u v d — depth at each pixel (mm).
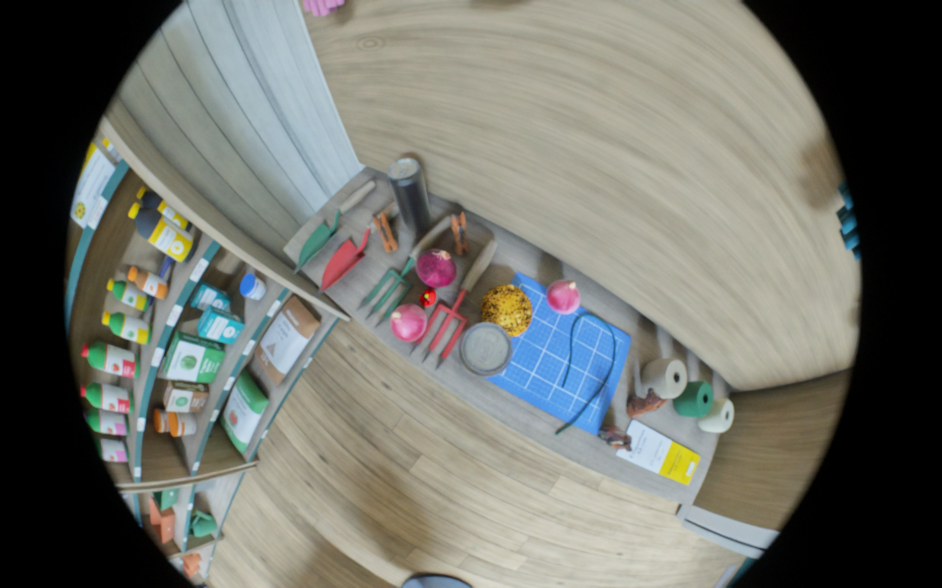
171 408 338
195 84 205
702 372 357
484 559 689
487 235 499
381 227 425
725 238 169
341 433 976
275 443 913
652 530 624
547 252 487
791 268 95
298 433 955
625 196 246
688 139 134
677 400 323
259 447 887
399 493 861
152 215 206
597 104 175
